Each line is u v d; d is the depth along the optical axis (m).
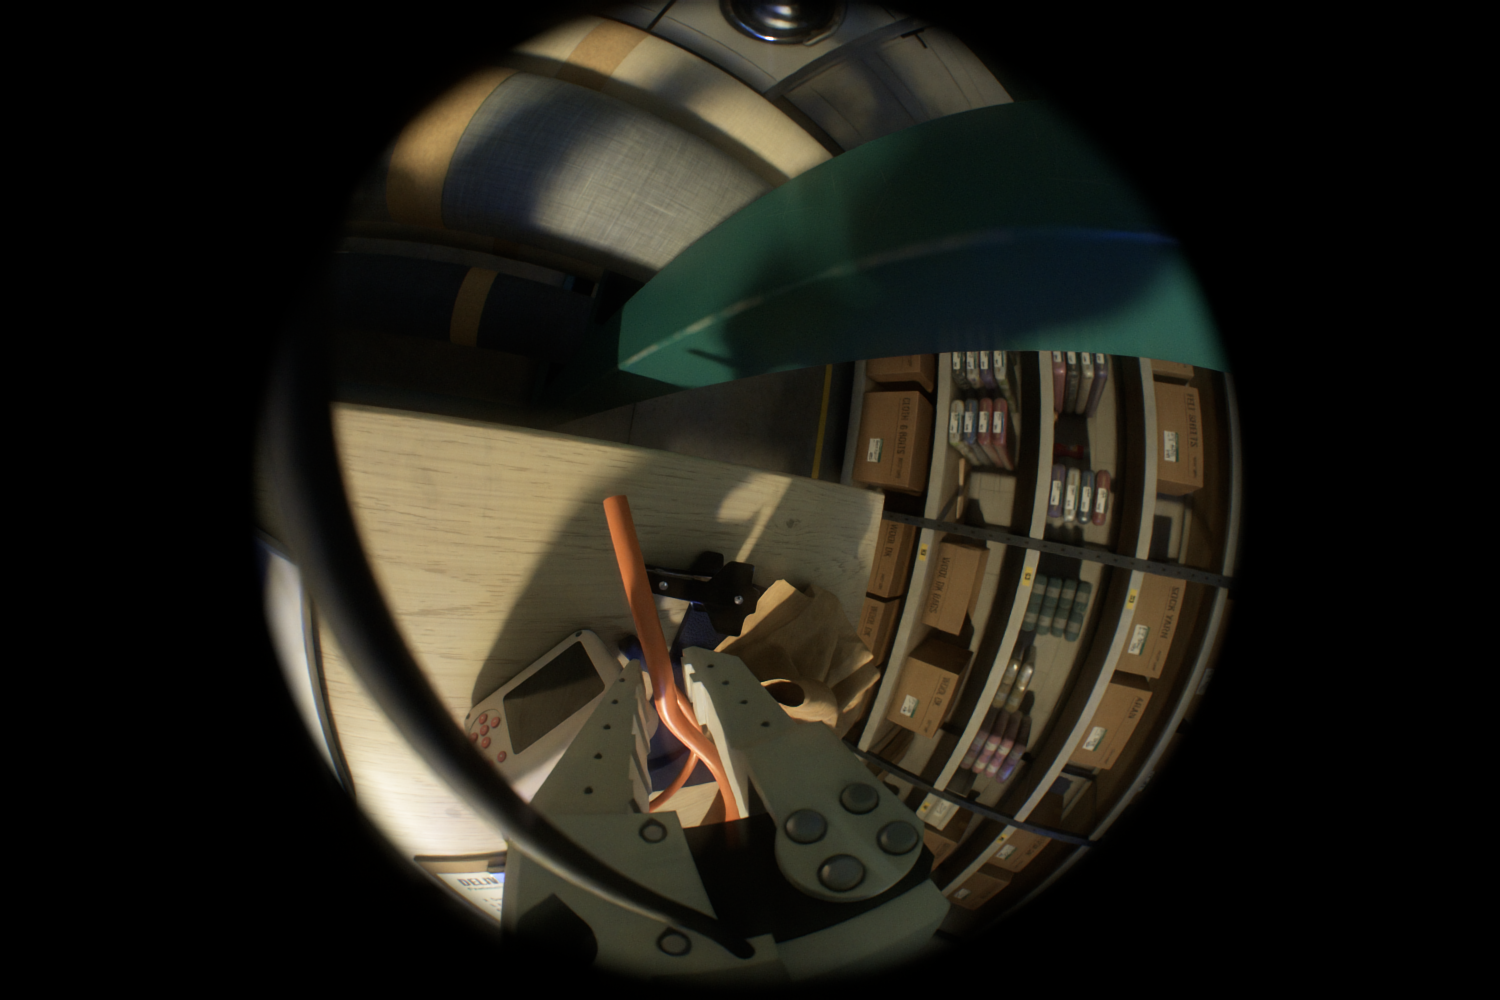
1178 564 0.641
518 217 0.140
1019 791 0.917
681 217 0.181
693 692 0.086
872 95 1.007
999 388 1.200
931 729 1.179
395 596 0.087
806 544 0.256
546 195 0.132
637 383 0.198
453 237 0.306
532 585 0.133
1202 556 0.455
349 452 0.069
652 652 0.084
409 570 0.093
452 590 0.107
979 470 1.625
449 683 0.102
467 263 0.597
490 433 0.114
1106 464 1.051
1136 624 0.603
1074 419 1.195
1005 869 0.594
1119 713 0.538
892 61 0.679
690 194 0.170
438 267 0.291
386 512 0.084
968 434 1.188
